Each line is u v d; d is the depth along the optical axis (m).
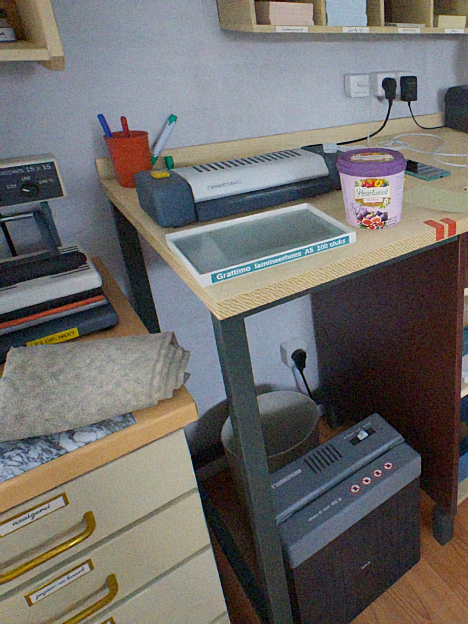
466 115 1.511
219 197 0.840
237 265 0.662
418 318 1.091
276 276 0.673
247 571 1.058
